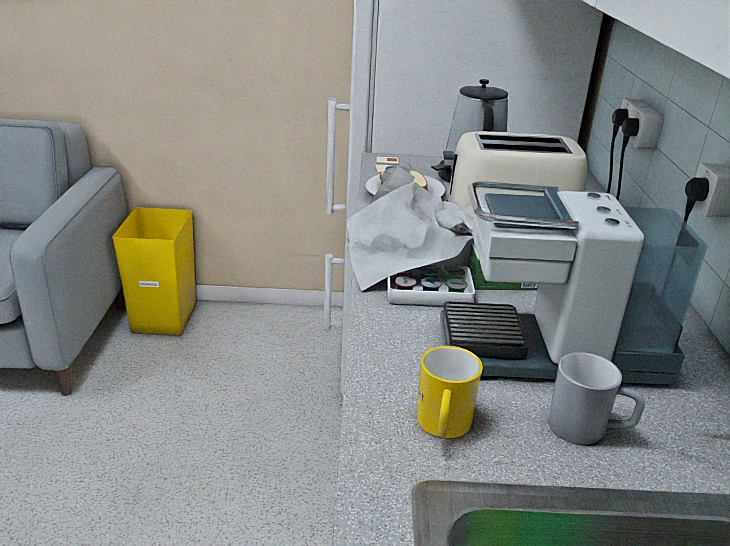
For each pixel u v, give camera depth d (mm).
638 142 1412
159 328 2641
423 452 877
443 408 836
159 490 1976
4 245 2325
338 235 2741
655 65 1442
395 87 1815
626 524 807
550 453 886
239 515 1910
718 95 1174
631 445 906
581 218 929
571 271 928
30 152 2315
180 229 2523
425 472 847
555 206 948
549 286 1026
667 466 874
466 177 1364
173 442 2148
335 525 770
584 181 1368
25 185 2335
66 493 1951
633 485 843
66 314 2144
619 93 1644
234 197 2670
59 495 1944
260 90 2466
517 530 814
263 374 2469
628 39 1603
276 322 2769
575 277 928
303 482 2027
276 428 2225
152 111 2512
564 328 968
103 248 2424
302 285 2857
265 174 2622
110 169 2539
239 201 2678
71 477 2004
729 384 1032
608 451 894
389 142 1889
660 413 966
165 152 2587
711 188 1103
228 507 1933
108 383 2386
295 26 2357
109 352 2543
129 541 1819
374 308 1176
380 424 920
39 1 2335
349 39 2374
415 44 1761
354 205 1982
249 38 2379
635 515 802
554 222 899
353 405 951
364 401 960
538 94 1816
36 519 1867
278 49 2395
